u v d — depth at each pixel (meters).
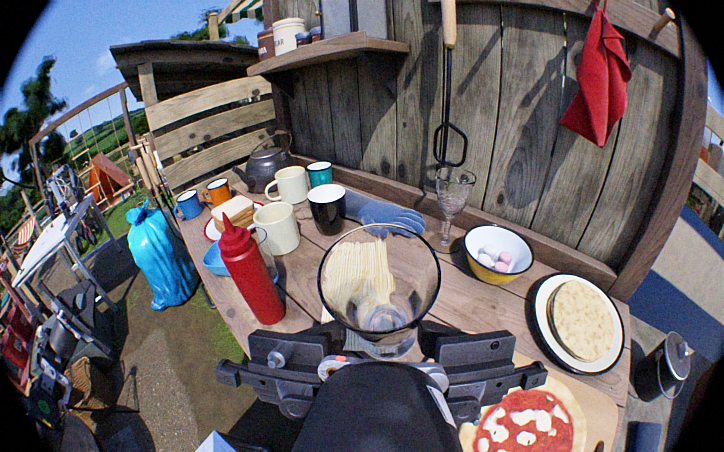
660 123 0.141
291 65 0.555
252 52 0.723
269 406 0.894
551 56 0.255
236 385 0.094
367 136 0.661
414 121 0.537
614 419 0.116
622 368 0.183
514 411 0.195
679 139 0.107
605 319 0.255
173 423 0.692
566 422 0.153
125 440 0.456
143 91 0.488
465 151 0.455
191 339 1.171
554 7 0.183
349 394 0.062
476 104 0.414
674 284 0.226
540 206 0.414
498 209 0.493
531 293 0.372
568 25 0.194
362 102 0.610
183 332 1.206
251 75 0.642
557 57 0.248
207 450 0.384
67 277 1.464
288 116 0.860
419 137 0.550
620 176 0.254
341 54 0.443
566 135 0.311
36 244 0.673
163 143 0.620
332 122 0.728
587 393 0.176
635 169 0.222
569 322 0.275
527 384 0.082
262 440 0.738
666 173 0.157
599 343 0.225
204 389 0.914
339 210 0.515
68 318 0.149
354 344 0.324
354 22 0.355
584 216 0.344
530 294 0.370
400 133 0.582
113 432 0.451
